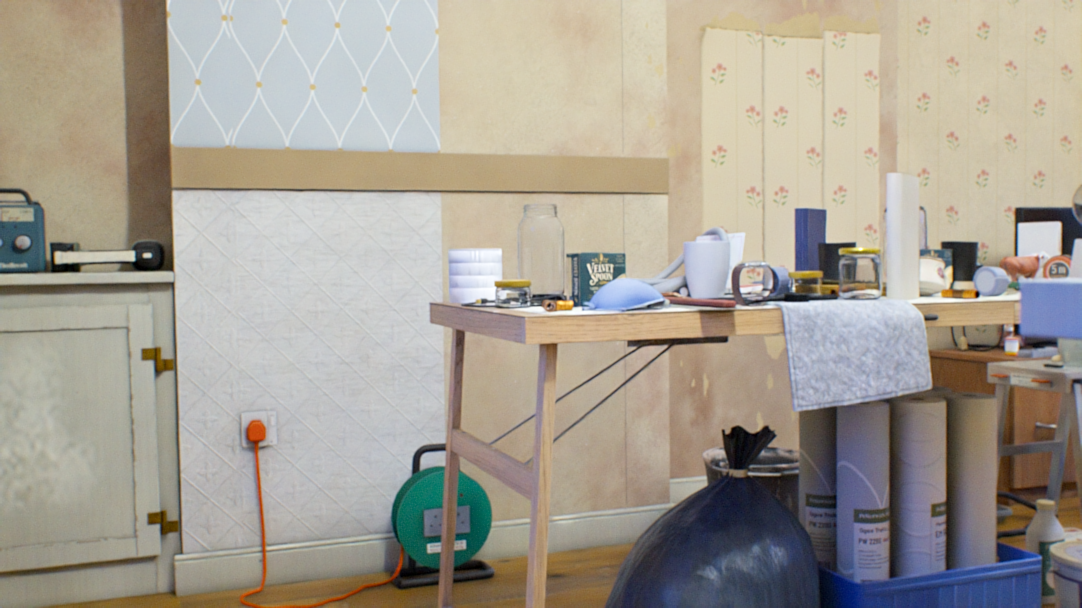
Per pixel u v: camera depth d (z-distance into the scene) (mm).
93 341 2509
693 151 3375
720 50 3395
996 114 3795
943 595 1907
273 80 2623
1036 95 3856
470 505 2666
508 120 2841
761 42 3447
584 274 1687
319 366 2689
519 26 2842
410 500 2614
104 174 2773
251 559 2631
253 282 2625
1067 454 3423
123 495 2546
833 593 1909
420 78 2752
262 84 2614
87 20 2744
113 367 2527
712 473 2857
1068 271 2192
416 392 2780
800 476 2075
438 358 2798
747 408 3481
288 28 2631
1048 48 3867
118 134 2781
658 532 1839
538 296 1948
